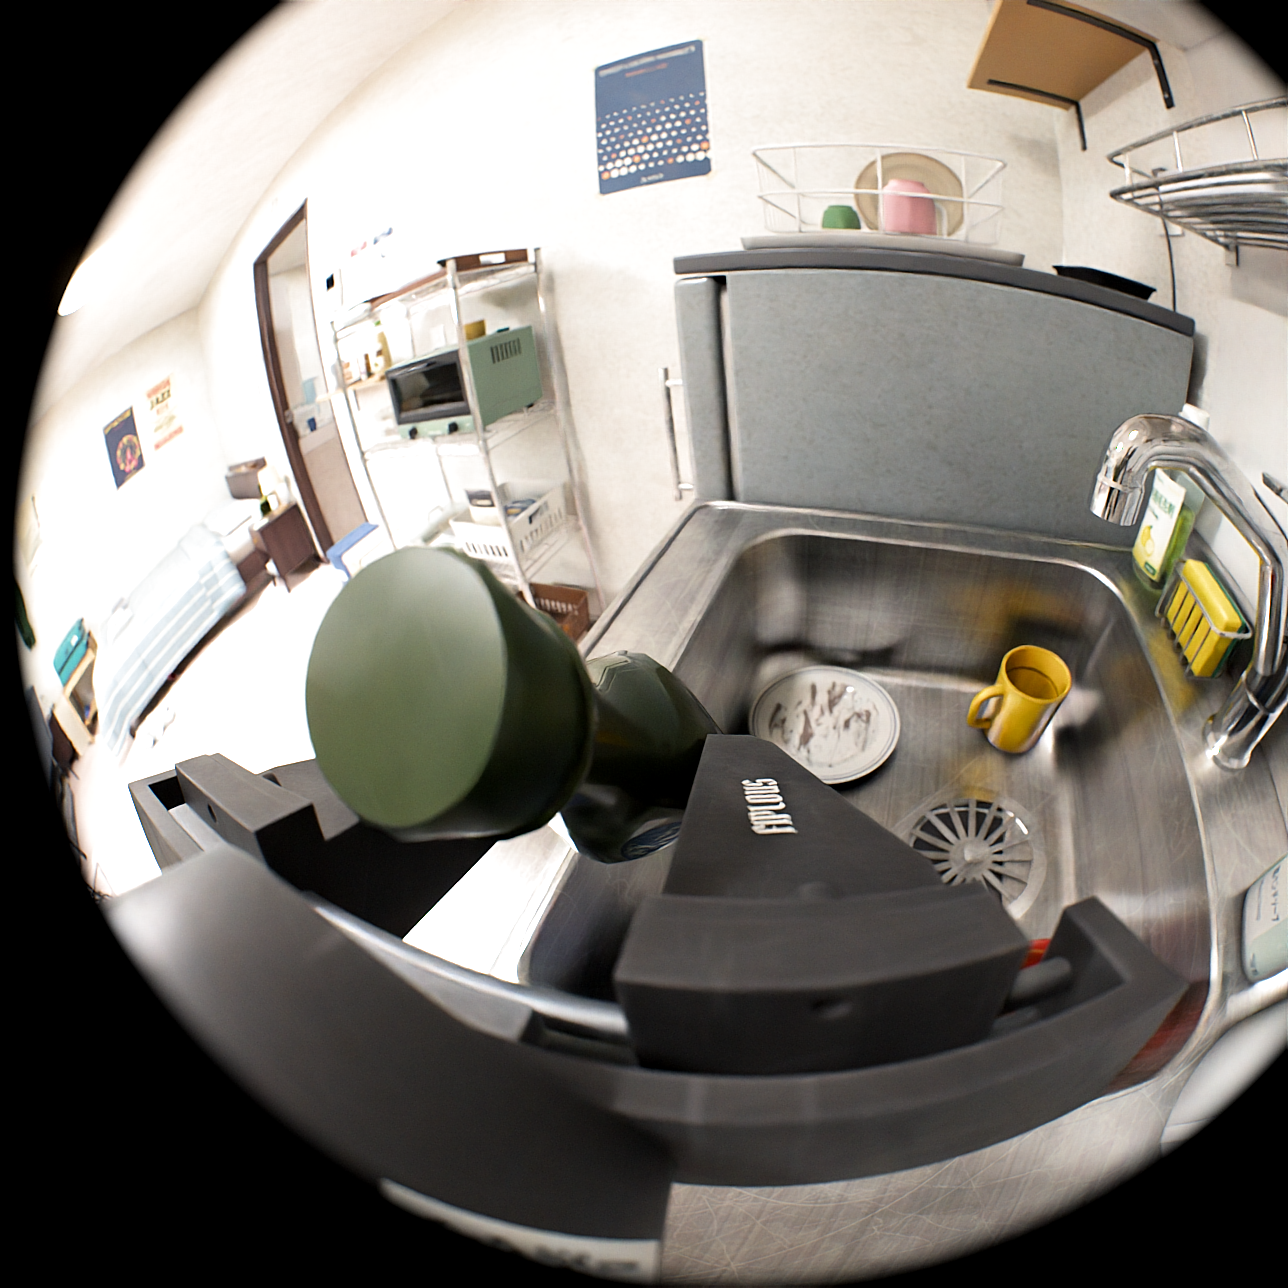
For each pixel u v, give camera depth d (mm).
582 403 1210
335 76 454
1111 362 357
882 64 549
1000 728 438
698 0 499
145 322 853
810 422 501
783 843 61
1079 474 433
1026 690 477
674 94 688
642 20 551
